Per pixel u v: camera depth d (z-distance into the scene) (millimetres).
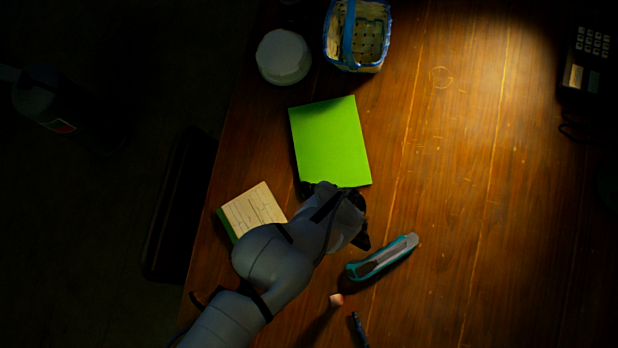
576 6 1322
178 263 1379
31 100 1627
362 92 1337
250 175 1328
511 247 1228
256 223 1291
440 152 1288
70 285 2138
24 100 1630
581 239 1212
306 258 670
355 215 796
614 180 1199
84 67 2326
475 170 1271
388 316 1229
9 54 2399
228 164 1339
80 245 2165
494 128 1285
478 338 1197
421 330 1215
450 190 1269
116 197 2187
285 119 1345
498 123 1286
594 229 1212
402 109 1318
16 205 2236
